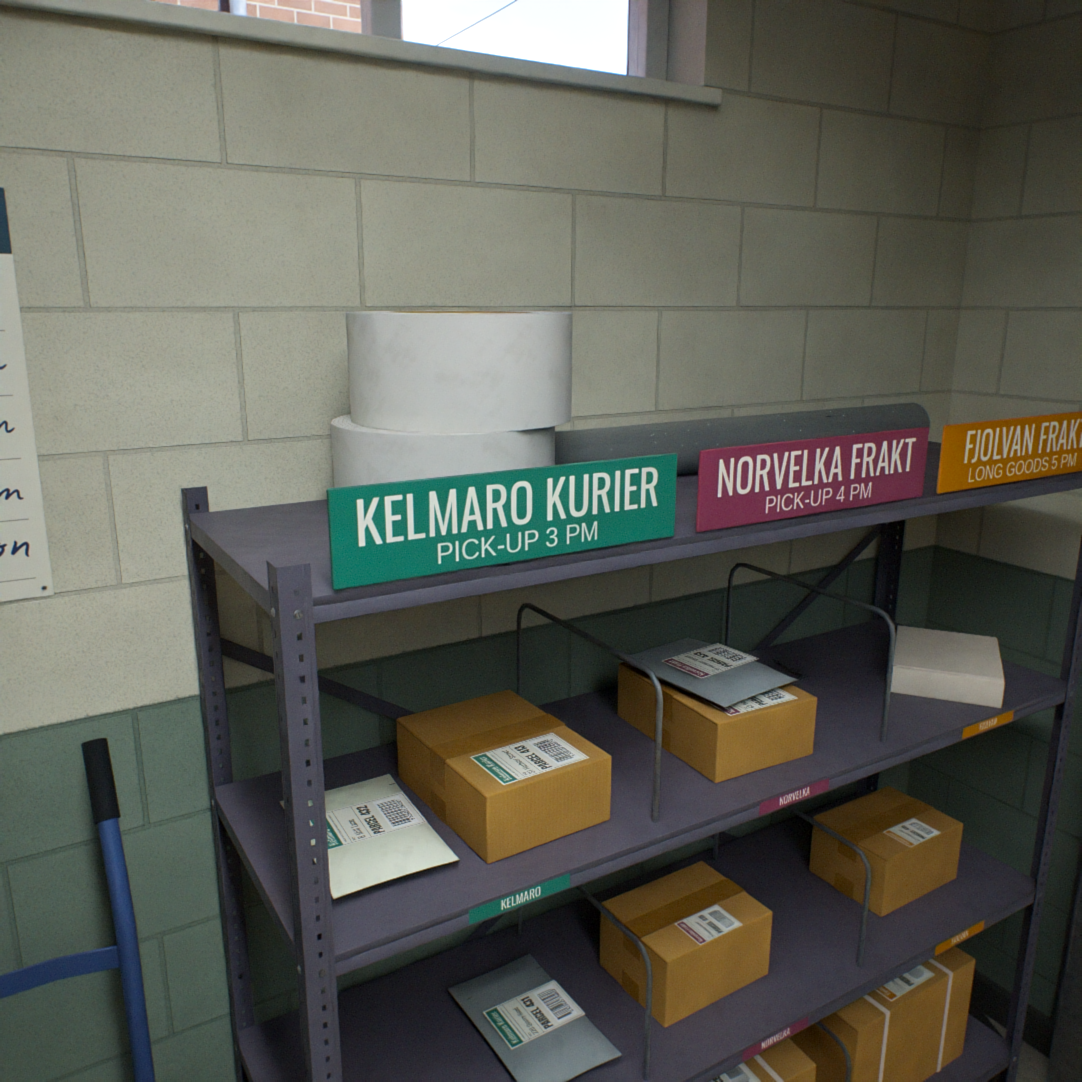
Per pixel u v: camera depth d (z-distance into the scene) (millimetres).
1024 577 2254
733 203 1868
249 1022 1667
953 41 2095
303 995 1147
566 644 1887
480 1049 1622
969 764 2452
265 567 1143
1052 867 2289
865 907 1794
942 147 2150
